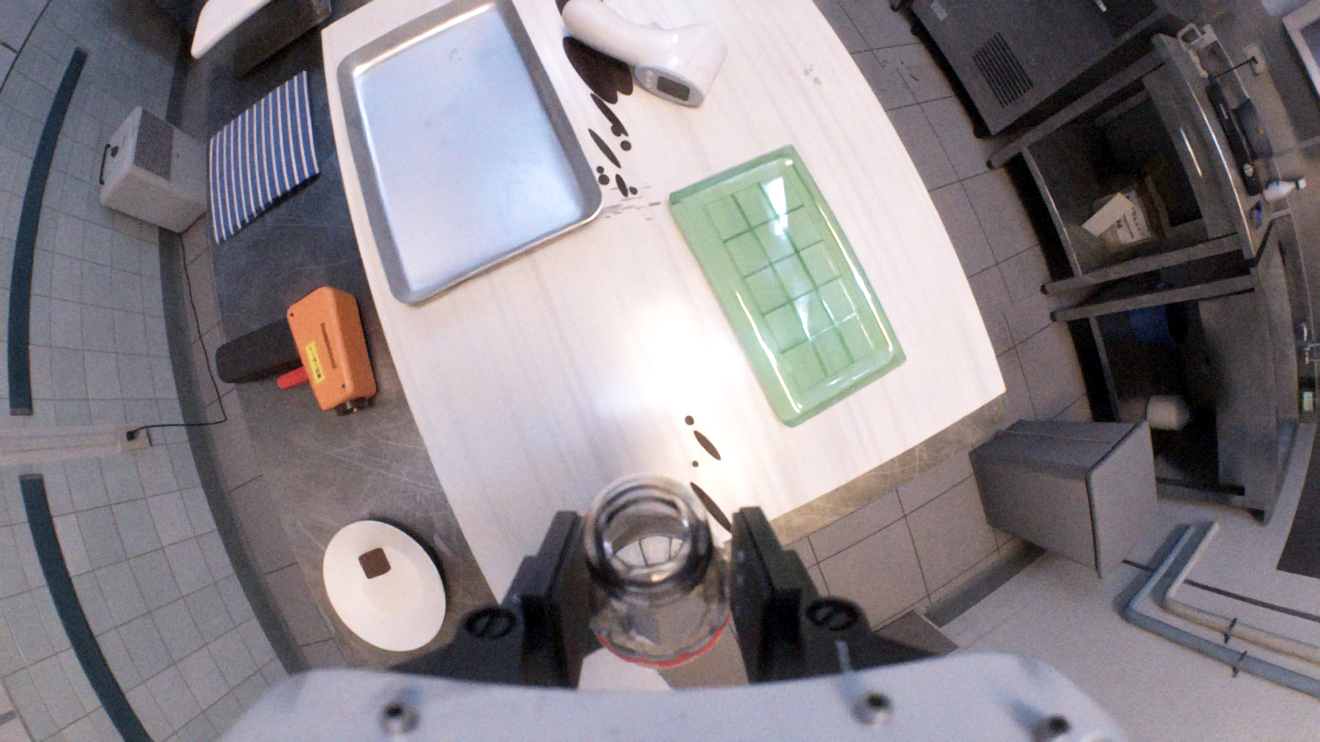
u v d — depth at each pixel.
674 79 0.307
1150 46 0.584
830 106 0.346
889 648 0.068
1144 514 0.760
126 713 0.330
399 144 0.325
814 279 0.340
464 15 0.329
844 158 0.345
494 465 0.323
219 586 0.936
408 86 0.327
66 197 0.518
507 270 0.328
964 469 1.249
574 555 0.097
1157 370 1.100
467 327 0.326
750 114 0.342
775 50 0.346
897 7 1.266
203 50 0.263
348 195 0.323
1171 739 0.297
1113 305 0.999
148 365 0.924
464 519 0.321
